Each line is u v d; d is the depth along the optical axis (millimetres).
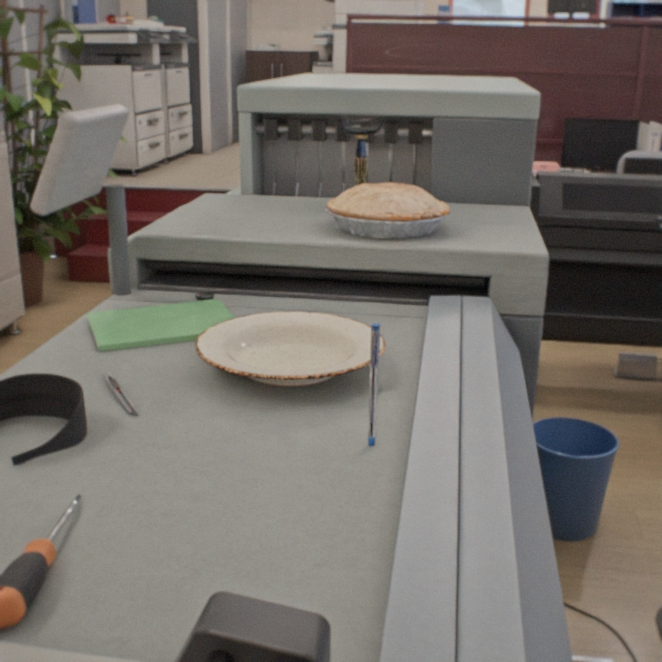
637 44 4975
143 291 1532
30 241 4866
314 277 1539
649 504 2828
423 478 846
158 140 6432
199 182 5902
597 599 2333
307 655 503
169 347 1253
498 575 685
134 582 705
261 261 1517
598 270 3671
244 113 1901
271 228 1597
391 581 685
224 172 6371
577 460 2487
